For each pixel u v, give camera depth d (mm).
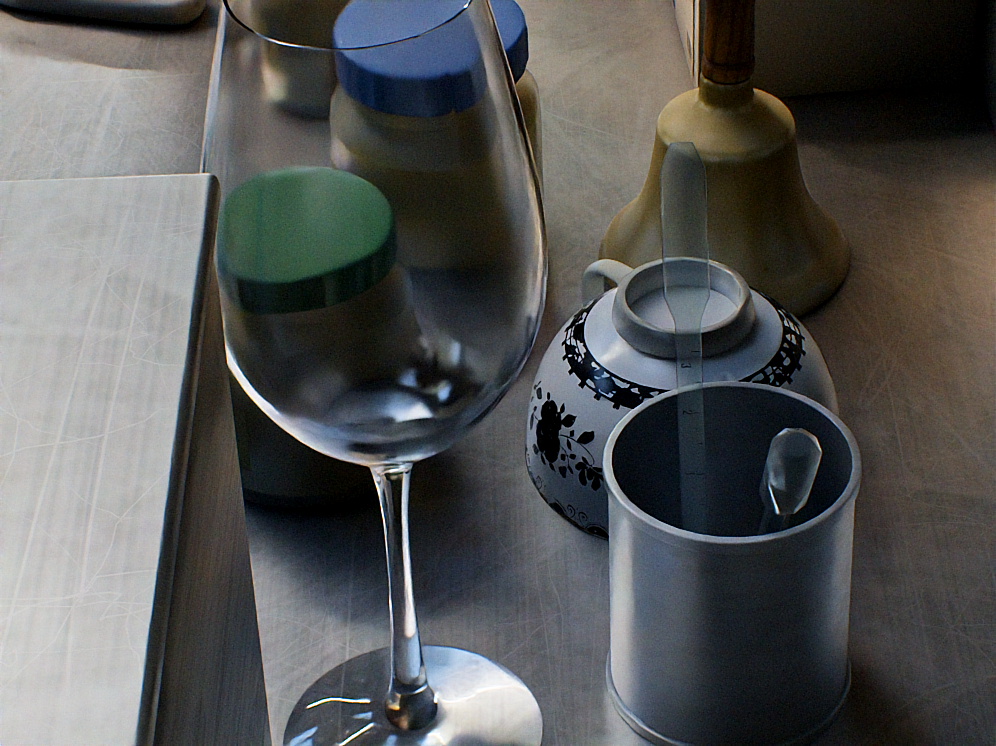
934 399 856
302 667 771
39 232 482
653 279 821
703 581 700
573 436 803
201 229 481
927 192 947
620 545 717
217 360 482
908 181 953
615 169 966
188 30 1055
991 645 767
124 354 453
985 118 983
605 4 1058
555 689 760
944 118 984
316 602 792
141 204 488
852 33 986
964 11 984
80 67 1036
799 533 692
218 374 483
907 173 957
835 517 698
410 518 820
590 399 800
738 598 702
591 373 803
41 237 481
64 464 431
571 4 1059
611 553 728
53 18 1066
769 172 879
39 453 433
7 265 475
